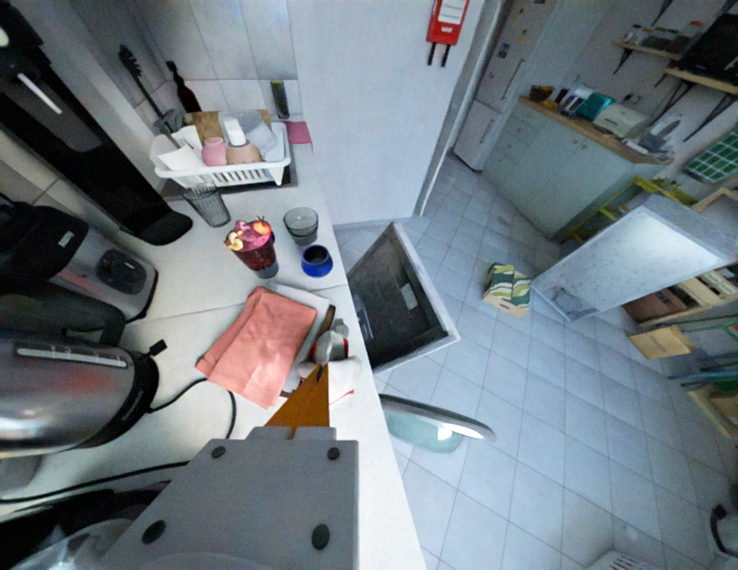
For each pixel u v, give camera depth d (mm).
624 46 1419
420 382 1209
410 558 241
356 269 1018
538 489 962
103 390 236
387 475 287
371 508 265
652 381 1329
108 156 373
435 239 1909
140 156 569
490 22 916
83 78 431
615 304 1230
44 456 252
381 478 285
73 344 227
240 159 557
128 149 531
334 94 1001
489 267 1780
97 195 380
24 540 165
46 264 238
